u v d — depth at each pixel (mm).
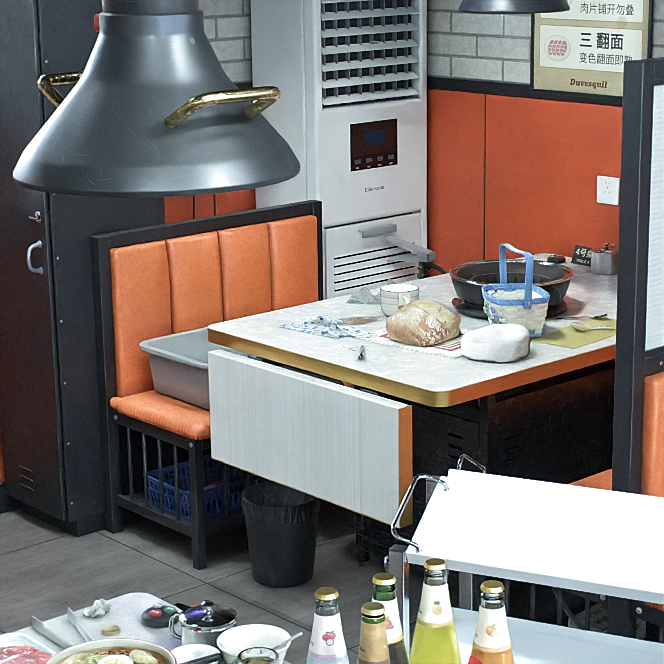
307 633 4390
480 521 2927
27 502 5187
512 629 3039
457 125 5709
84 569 4843
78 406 4996
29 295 4954
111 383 5009
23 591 4693
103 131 1644
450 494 2993
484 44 5549
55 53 4727
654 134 3394
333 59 5510
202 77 1686
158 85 1662
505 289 4477
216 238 5153
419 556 2904
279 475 4335
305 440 4227
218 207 5678
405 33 5696
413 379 4012
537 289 4435
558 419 4534
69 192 1633
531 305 4317
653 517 2846
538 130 5438
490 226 5677
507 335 4251
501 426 4380
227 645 2487
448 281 5065
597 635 3016
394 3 5634
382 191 5703
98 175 1623
